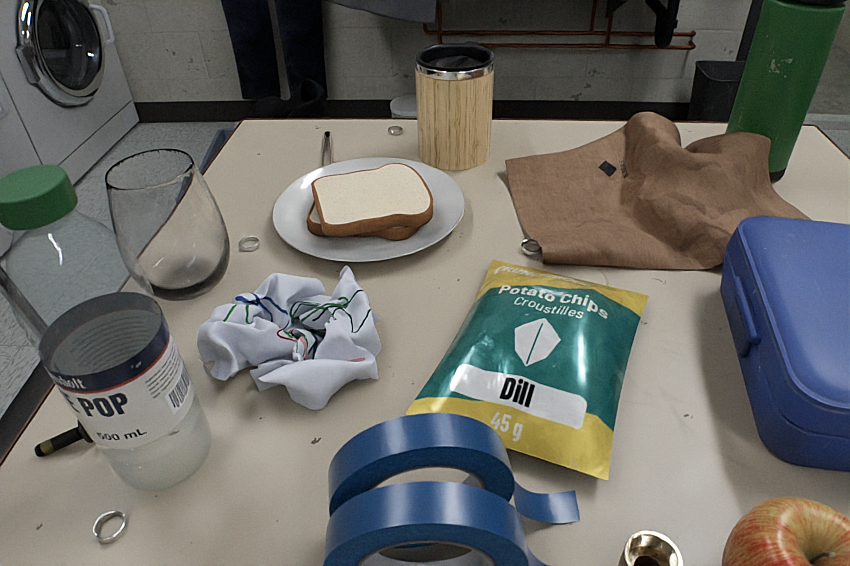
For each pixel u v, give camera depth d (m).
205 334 0.426
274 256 0.571
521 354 0.407
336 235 0.553
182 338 0.485
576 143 0.743
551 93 2.448
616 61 2.344
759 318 0.405
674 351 0.461
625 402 0.424
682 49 2.228
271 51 2.332
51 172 0.266
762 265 0.428
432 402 0.405
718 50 2.286
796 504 0.289
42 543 0.347
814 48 0.559
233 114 2.591
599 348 0.413
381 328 0.490
